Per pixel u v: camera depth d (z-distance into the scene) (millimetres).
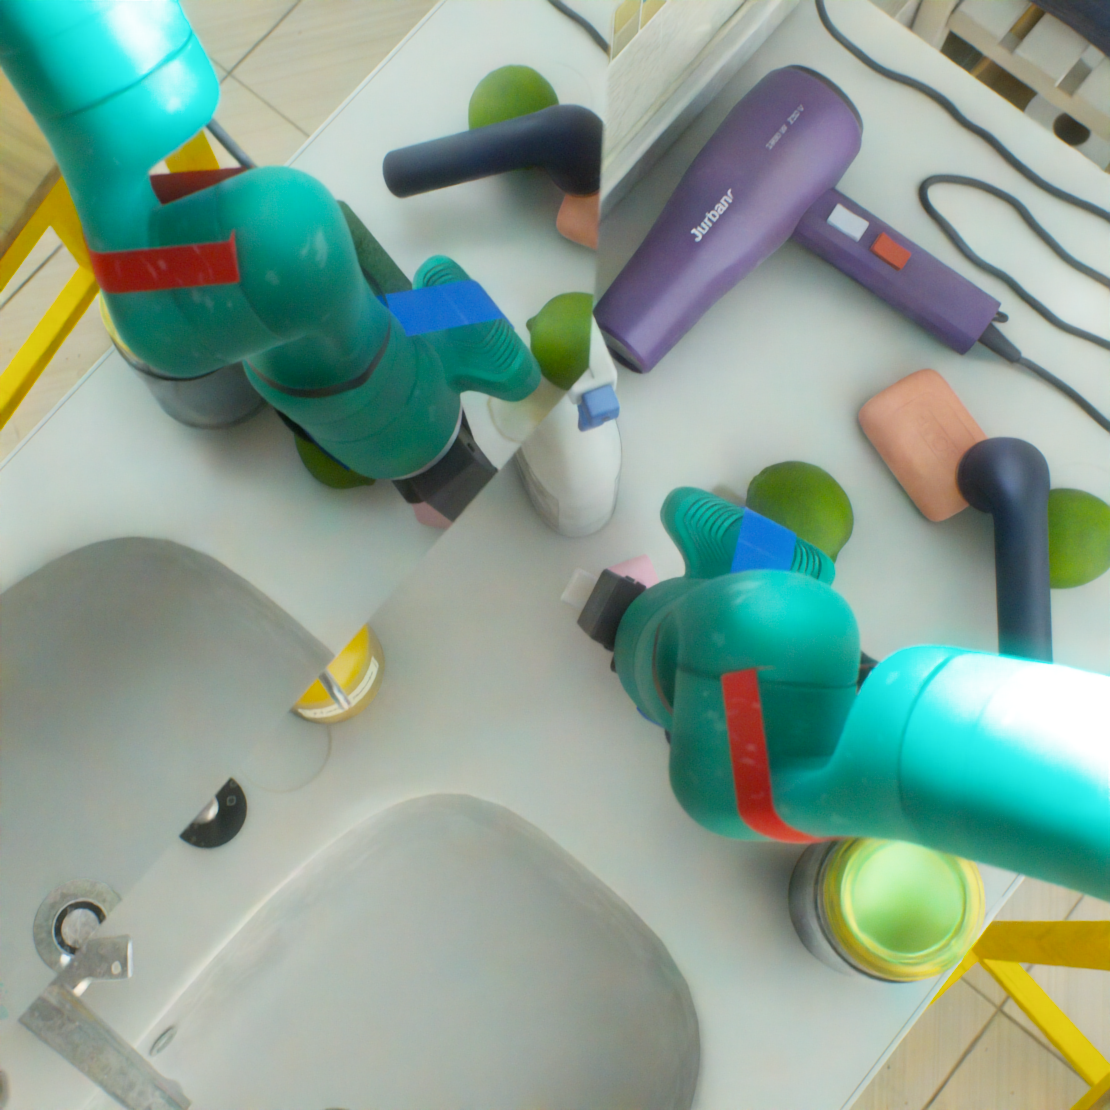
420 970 1080
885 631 997
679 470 1022
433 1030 1072
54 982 790
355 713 977
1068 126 1769
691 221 987
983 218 1060
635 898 962
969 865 826
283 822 973
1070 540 950
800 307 1047
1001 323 1043
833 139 992
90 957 790
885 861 827
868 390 1034
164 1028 973
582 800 975
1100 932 1259
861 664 615
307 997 1075
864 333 1042
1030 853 484
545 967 1075
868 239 1009
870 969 816
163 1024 965
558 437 873
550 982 1074
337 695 822
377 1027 1073
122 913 961
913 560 1008
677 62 1012
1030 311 1045
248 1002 1063
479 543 1012
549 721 986
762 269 1053
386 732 985
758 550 742
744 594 582
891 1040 941
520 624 1000
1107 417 1028
